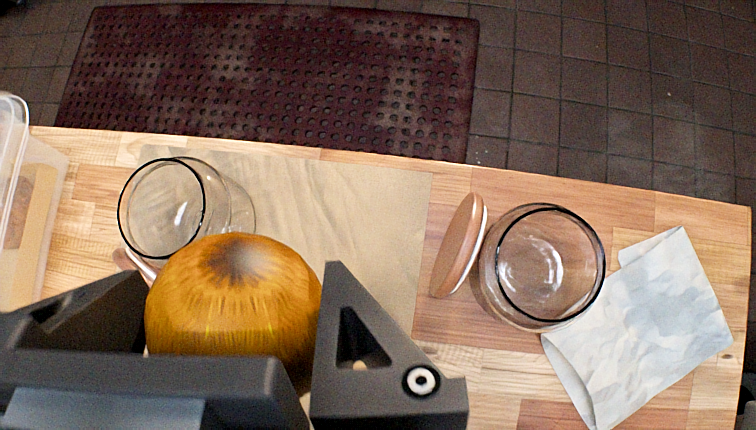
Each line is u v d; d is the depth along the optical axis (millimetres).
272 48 1504
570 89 1413
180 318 109
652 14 1433
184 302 110
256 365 71
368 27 1487
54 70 1603
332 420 91
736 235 436
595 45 1430
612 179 1357
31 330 81
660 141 1362
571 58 1431
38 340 83
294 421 77
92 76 1560
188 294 111
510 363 438
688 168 1341
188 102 1500
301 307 120
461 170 472
